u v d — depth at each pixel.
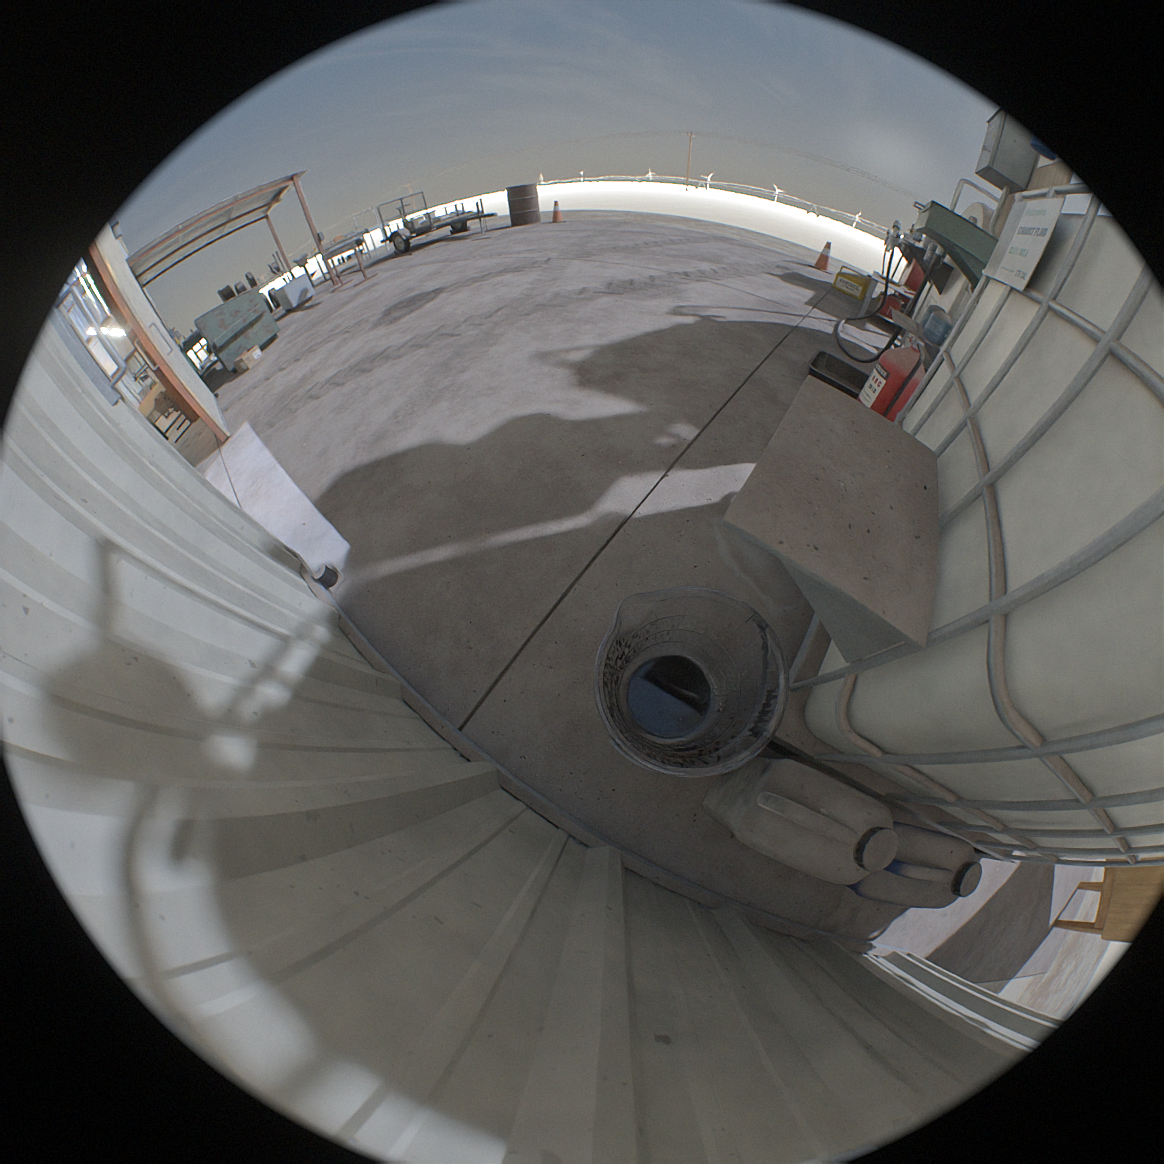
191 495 0.397
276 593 0.541
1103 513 0.080
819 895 0.530
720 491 0.983
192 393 0.895
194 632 0.211
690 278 1.895
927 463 0.384
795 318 1.647
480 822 0.423
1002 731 0.182
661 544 0.908
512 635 0.810
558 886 0.364
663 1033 0.130
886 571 0.306
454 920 0.194
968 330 0.348
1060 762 0.118
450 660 0.784
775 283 2.026
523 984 0.152
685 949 0.312
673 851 0.609
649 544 0.908
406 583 0.868
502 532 0.927
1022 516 0.192
